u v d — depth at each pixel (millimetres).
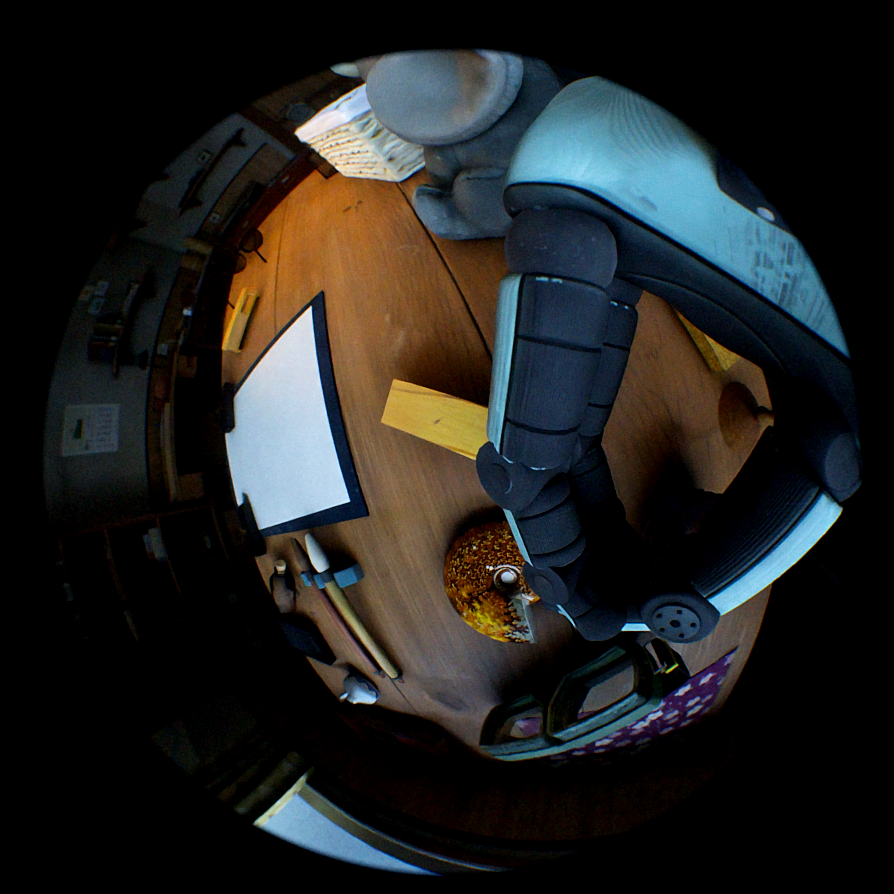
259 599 879
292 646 297
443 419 139
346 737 337
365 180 182
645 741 110
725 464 102
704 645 102
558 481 64
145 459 590
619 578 66
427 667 208
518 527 70
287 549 268
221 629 610
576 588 63
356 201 189
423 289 170
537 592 76
